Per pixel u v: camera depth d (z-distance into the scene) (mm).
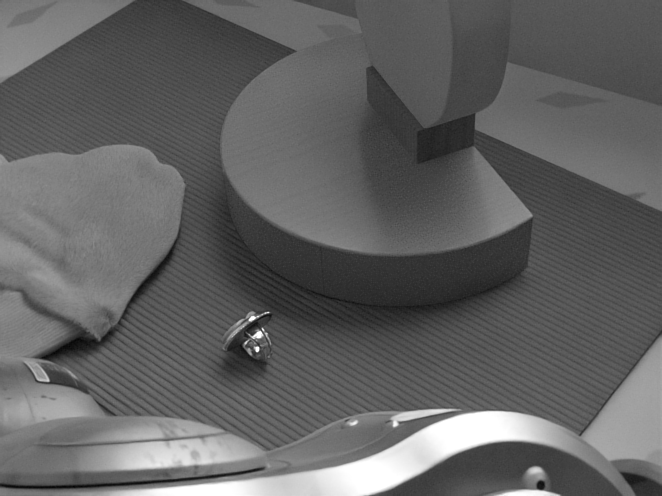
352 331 491
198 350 487
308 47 589
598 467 156
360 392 466
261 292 510
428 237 482
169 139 594
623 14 699
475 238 480
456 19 439
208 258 528
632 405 458
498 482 149
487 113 601
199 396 469
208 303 507
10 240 509
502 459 150
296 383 471
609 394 459
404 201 499
